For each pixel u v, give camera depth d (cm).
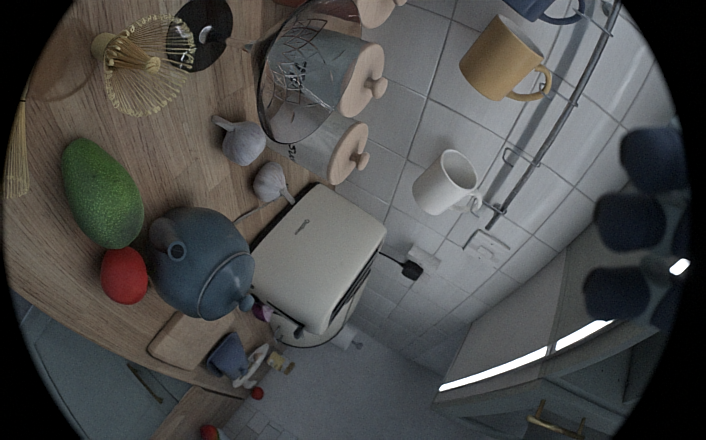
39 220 16.3
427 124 54.6
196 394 70.6
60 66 12.6
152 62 12.5
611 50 25.4
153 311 38.3
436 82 47.7
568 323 37.4
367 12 25.0
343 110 33.3
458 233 68.5
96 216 17.0
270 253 55.9
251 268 34.3
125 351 34.5
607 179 38.1
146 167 27.1
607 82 29.0
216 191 40.4
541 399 36.5
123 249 25.7
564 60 31.8
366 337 148.3
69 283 21.8
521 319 56.4
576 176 42.2
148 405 68.0
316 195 64.6
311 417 121.9
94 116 18.3
